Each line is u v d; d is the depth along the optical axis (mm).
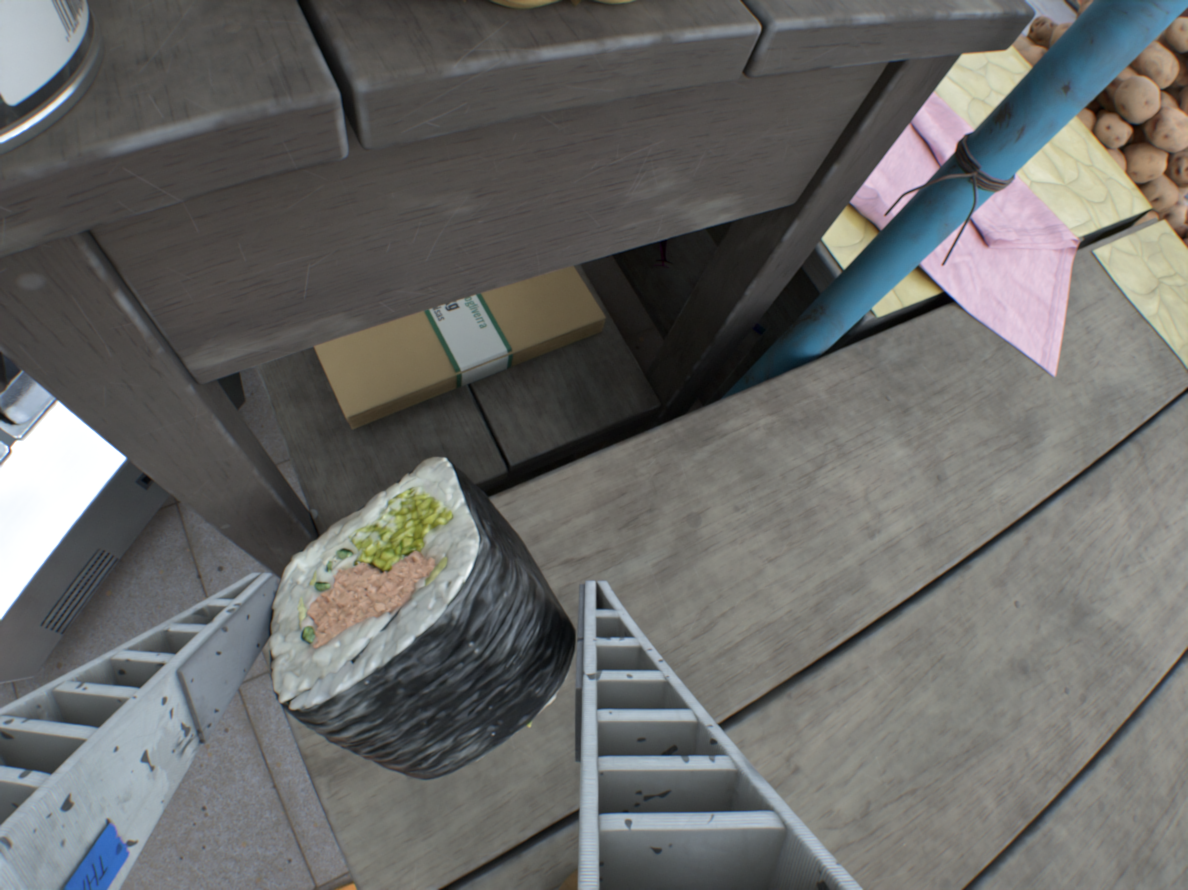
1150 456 585
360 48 194
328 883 1058
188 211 226
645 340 1627
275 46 188
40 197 163
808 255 544
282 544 560
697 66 250
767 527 464
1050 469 546
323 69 188
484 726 101
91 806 68
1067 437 566
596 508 443
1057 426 568
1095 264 682
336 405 689
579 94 236
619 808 73
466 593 93
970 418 546
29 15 138
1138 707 484
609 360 781
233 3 192
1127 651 492
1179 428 612
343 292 315
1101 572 516
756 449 487
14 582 946
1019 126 331
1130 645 495
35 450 1030
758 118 347
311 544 122
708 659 419
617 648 97
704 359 669
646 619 421
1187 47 845
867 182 628
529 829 359
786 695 421
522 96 224
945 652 456
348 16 199
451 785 360
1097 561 520
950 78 754
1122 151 955
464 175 283
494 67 207
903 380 545
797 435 500
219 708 96
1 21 132
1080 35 286
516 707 103
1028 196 672
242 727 1124
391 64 194
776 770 400
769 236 504
